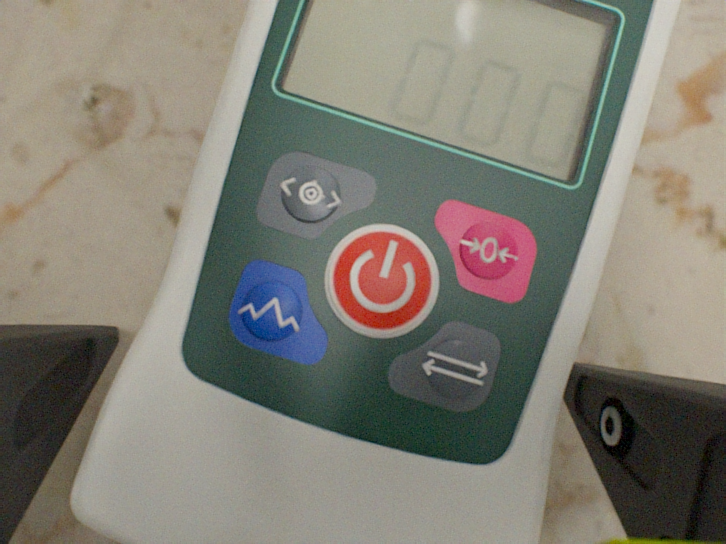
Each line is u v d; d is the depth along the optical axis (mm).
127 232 117
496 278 84
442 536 80
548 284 85
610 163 88
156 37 122
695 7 131
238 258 83
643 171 125
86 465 78
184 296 81
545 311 85
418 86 91
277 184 85
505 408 82
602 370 93
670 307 122
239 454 79
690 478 68
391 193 85
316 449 80
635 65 90
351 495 79
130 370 80
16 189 117
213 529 78
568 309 85
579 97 93
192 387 80
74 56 121
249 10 88
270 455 79
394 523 79
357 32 92
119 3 123
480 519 80
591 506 116
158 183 118
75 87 120
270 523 78
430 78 92
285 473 79
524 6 94
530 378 83
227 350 81
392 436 81
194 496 78
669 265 123
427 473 80
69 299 115
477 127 91
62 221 116
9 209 116
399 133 87
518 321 84
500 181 87
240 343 81
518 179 87
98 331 94
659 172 125
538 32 94
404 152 86
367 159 86
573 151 91
